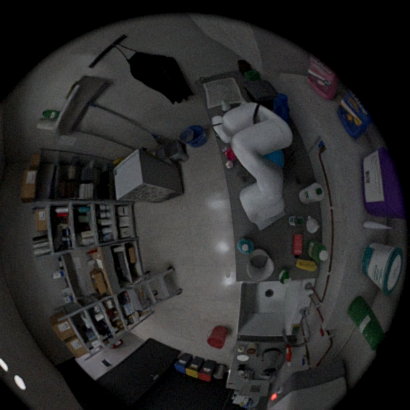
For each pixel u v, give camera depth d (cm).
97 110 77.9
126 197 145.5
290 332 66.3
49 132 67.0
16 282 76.1
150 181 128.6
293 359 50.8
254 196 35.8
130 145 172.6
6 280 59.8
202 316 209.4
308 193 42.2
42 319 99.8
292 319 66.6
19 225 88.9
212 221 177.4
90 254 189.9
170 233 215.3
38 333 83.0
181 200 195.9
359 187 8.5
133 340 333.3
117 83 51.3
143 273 261.4
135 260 249.3
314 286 58.3
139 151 118.1
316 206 49.7
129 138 153.3
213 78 55.9
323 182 39.3
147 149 197.0
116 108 86.4
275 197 32.6
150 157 133.2
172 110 110.4
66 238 150.9
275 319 91.3
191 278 208.5
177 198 198.8
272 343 71.5
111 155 185.6
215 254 182.4
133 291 171.6
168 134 162.8
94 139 127.2
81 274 182.6
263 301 105.7
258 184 32.4
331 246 37.5
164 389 160.5
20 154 57.6
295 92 10.2
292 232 61.3
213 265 186.3
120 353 269.4
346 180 11.2
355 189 9.8
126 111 96.5
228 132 30.7
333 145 10.6
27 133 40.3
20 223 90.4
